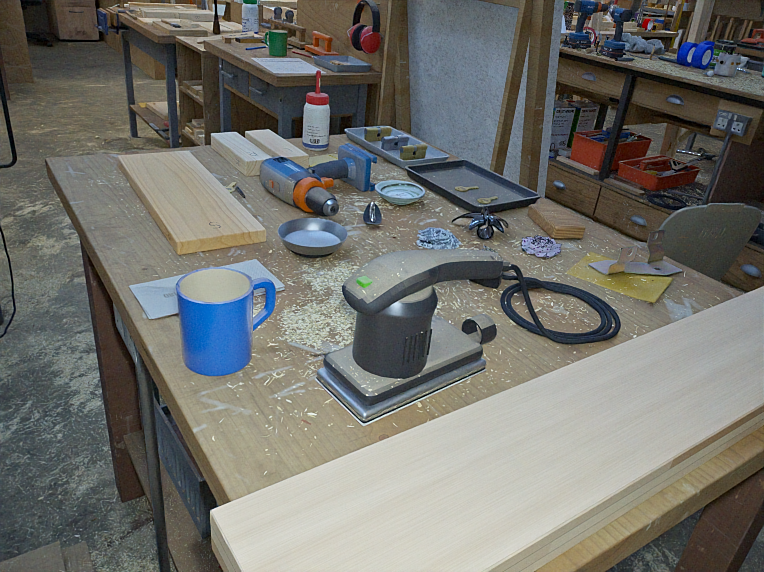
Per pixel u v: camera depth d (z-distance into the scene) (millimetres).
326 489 511
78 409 1895
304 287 889
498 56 2044
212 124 3078
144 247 950
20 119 4371
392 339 640
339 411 664
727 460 653
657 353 740
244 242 987
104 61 6319
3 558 1444
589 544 542
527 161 2034
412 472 537
